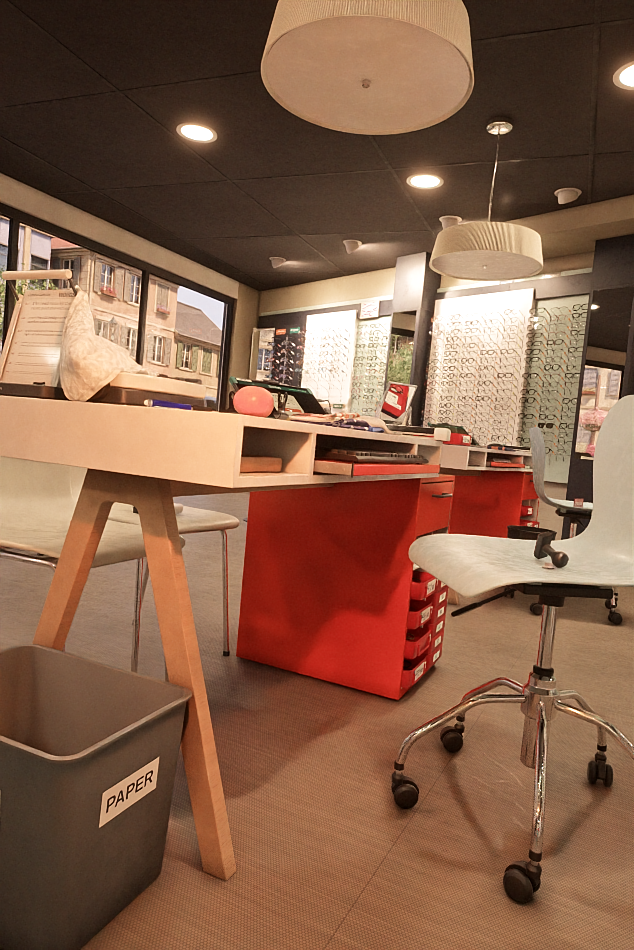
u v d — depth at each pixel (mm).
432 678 2051
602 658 2426
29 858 837
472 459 3170
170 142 4083
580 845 1230
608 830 1289
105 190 5042
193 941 916
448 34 1612
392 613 1838
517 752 1593
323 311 7132
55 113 3832
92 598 2607
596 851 1216
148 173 4624
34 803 826
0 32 3059
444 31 1604
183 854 1100
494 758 1550
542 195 4379
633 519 1373
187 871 1059
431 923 993
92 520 1159
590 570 1294
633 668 2340
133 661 1760
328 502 1921
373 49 1687
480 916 1018
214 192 4878
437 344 5928
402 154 3955
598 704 1959
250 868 1081
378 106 1970
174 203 5201
